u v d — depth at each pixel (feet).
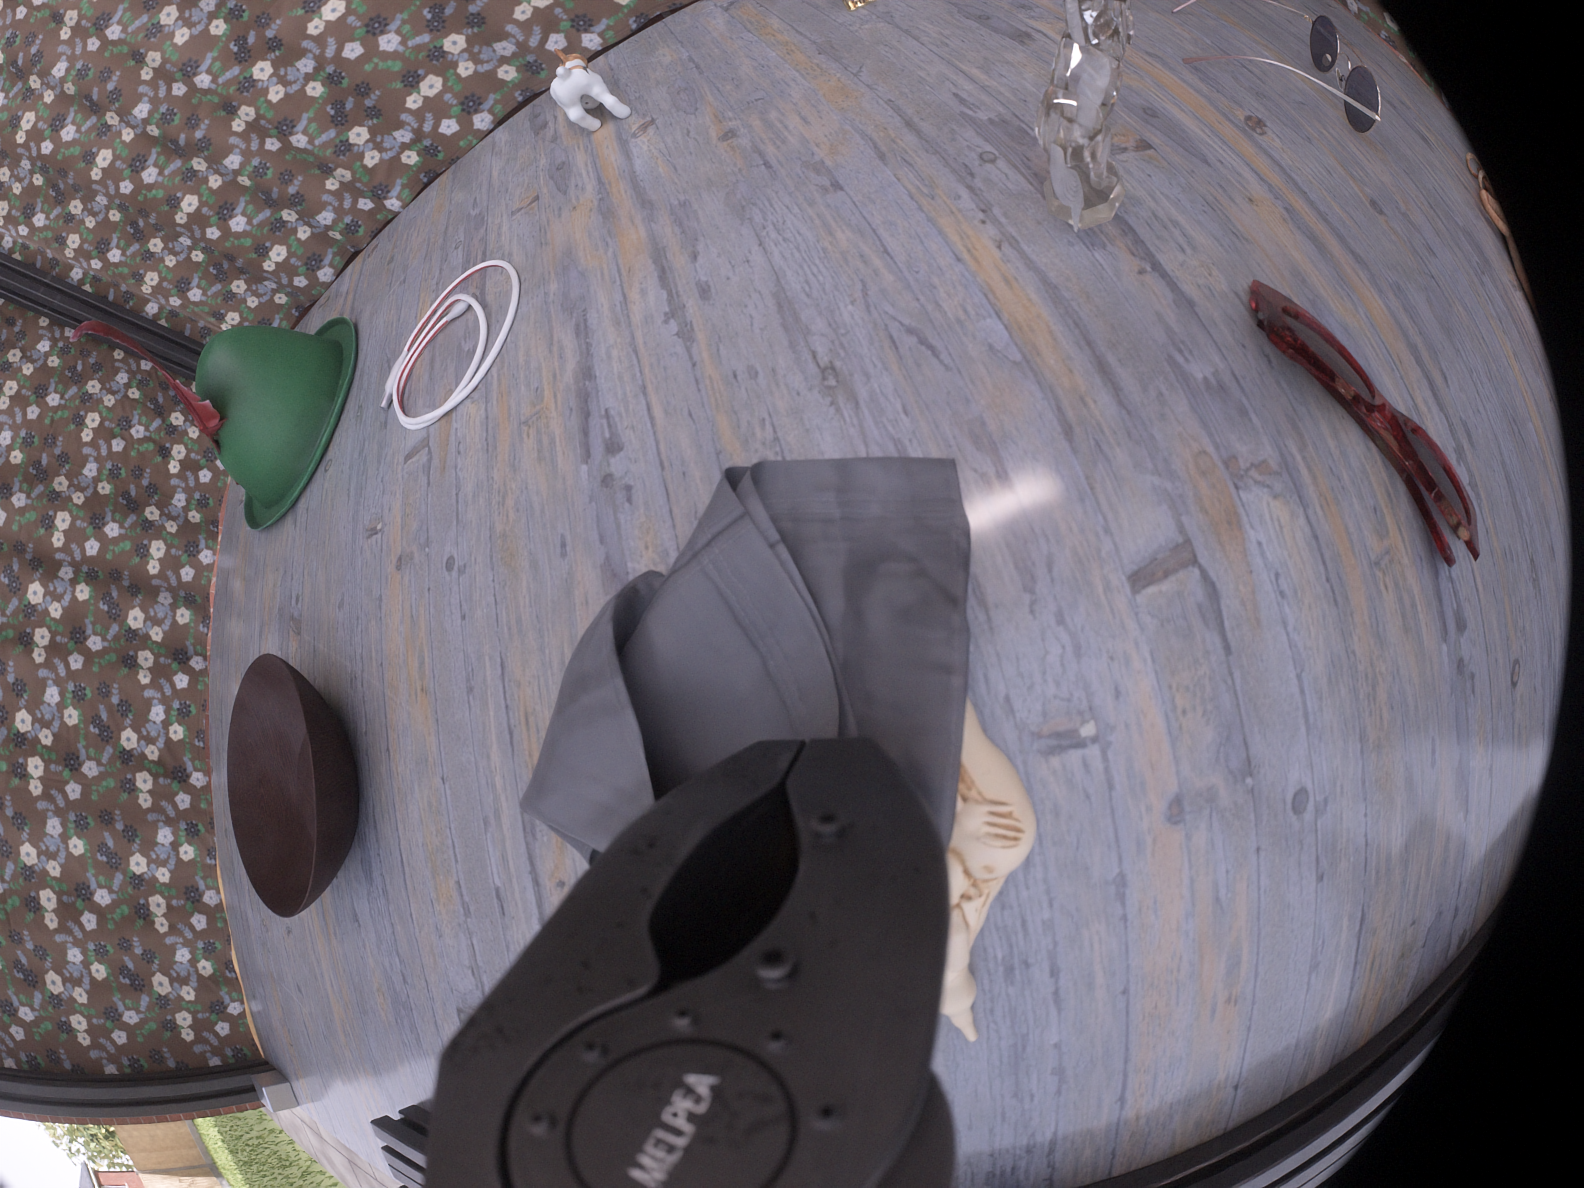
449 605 0.967
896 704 0.479
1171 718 0.400
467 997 0.759
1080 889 0.406
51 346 1.266
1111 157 0.510
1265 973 0.230
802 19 0.905
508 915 0.754
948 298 0.623
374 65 1.146
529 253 1.123
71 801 1.044
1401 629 0.221
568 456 0.894
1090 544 0.486
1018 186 0.589
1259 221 0.368
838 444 0.665
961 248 0.624
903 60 0.735
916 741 0.446
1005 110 0.613
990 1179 0.304
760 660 0.622
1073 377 0.523
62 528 1.296
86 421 1.431
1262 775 0.319
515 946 0.735
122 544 1.543
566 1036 0.190
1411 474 0.220
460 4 1.043
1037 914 0.422
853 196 0.729
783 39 0.914
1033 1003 0.387
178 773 1.498
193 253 1.537
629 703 0.579
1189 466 0.432
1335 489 0.308
